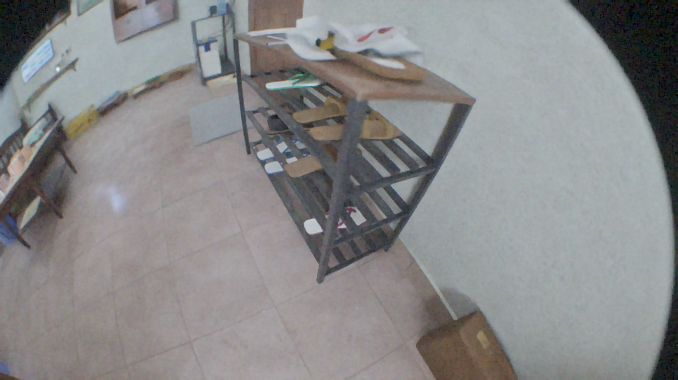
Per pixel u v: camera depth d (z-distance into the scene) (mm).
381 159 447
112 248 751
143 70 1548
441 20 241
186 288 715
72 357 486
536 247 320
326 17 494
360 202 620
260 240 827
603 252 162
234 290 731
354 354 664
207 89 1510
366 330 703
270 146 713
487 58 227
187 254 776
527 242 340
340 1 398
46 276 612
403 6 279
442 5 207
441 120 419
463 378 488
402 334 701
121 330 603
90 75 1040
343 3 398
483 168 382
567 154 188
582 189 182
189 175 969
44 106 731
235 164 1014
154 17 903
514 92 226
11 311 403
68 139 1320
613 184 111
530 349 370
